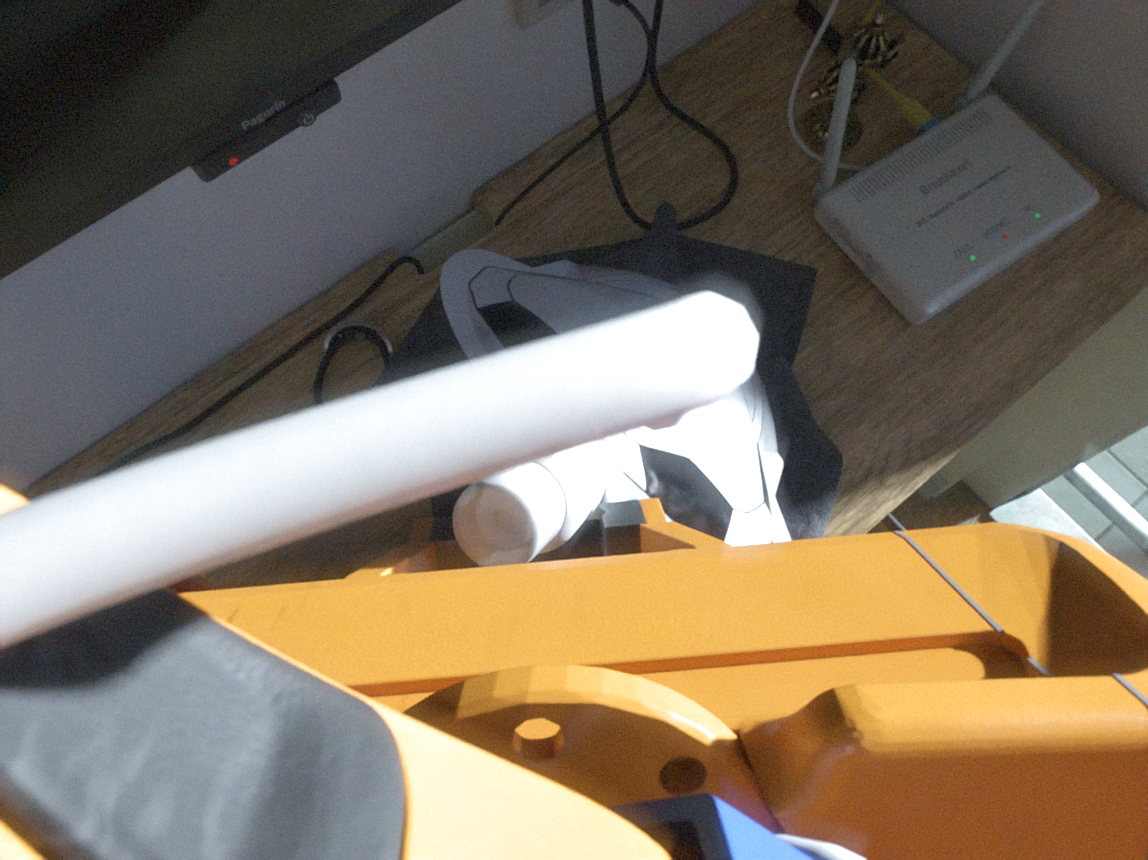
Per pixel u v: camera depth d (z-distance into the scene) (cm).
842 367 67.2
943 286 65.9
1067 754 10.3
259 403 66.3
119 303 56.2
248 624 15.7
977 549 16.1
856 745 10.3
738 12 79.0
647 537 20.3
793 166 73.4
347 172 61.0
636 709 10.9
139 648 5.6
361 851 5.2
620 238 71.1
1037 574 15.0
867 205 68.3
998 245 67.1
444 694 11.4
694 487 26.0
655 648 14.0
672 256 66.2
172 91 32.7
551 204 72.2
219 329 64.9
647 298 32.0
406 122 61.0
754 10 79.2
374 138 60.1
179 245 55.8
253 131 36.7
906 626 14.0
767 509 30.1
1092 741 10.3
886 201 68.5
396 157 63.2
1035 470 114.1
